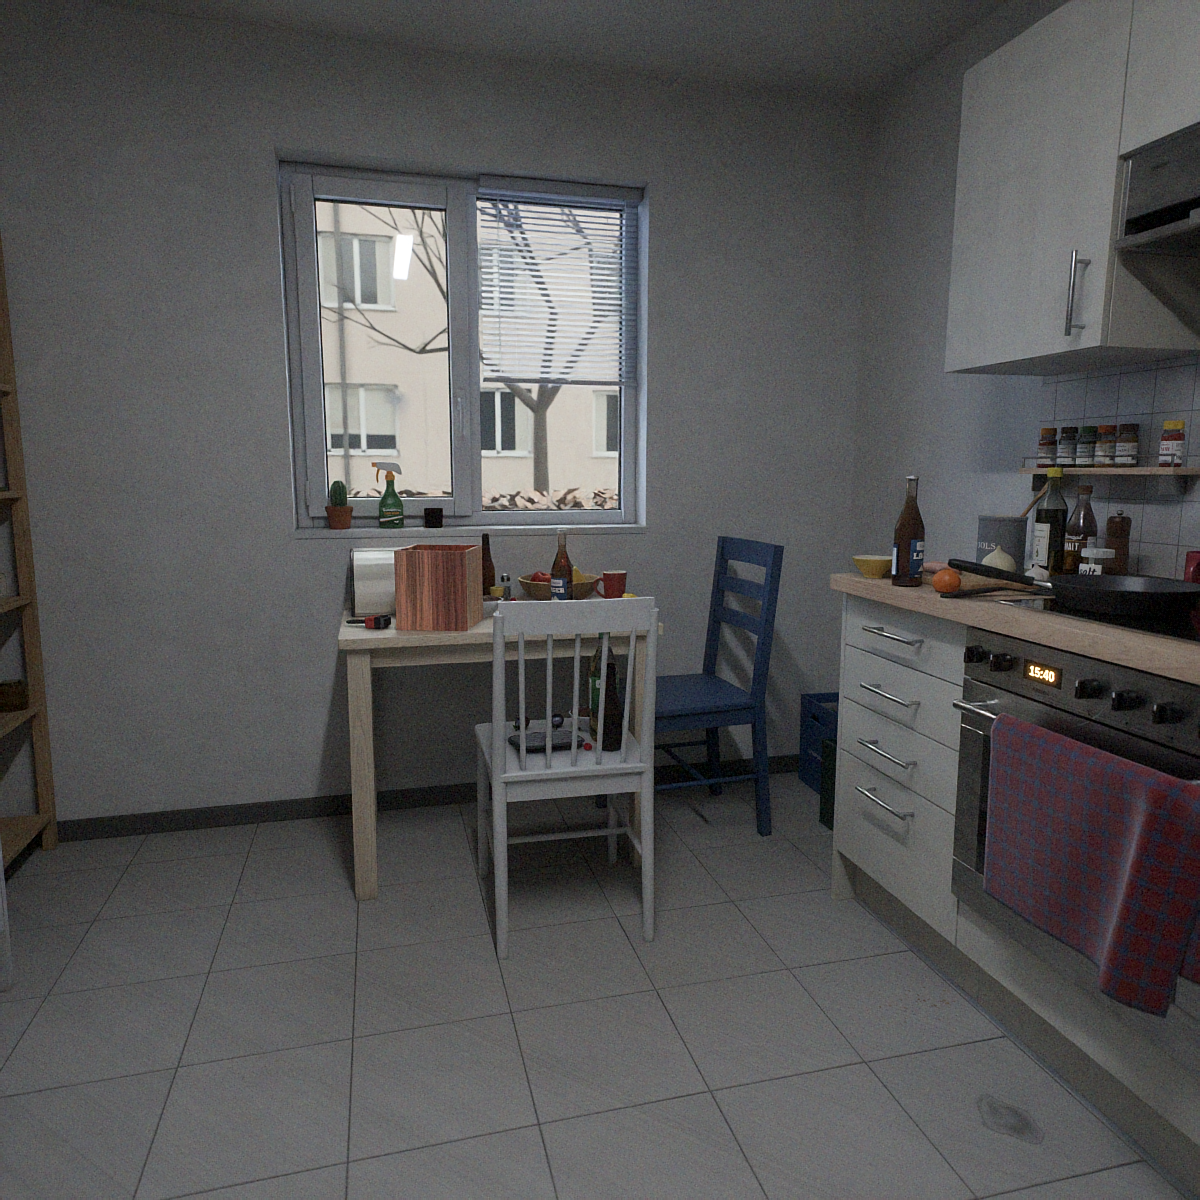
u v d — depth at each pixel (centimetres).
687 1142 153.3
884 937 220.1
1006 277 201.6
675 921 227.3
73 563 266.0
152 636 274.5
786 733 337.7
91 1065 173.3
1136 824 131.0
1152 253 175.4
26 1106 162.5
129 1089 166.6
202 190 260.9
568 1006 191.4
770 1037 181.3
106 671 272.5
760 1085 167.4
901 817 198.6
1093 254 177.6
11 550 261.3
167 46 253.7
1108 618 156.1
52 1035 182.5
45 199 251.3
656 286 300.0
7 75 245.1
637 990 197.2
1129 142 168.8
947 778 188.8
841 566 333.6
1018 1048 178.9
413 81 271.5
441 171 284.9
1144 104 165.5
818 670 337.4
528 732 239.2
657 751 324.7
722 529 318.9
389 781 300.2
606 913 231.1
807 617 333.0
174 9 250.5
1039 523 215.6
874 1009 191.0
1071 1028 157.5
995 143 204.0
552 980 201.0
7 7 243.1
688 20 254.0
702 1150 151.6
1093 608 161.0
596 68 284.0
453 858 263.5
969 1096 165.1
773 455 320.0
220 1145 152.8
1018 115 196.7
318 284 284.8
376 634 230.8
